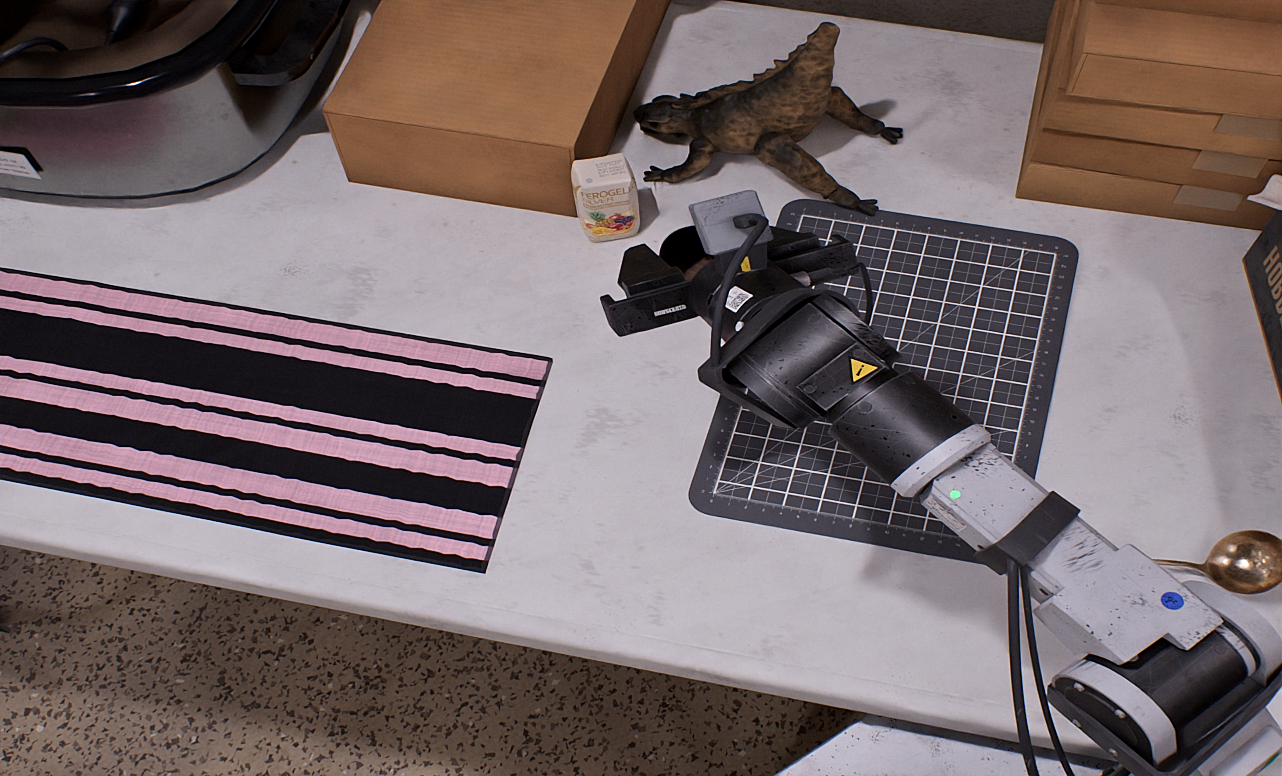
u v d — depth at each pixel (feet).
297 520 3.920
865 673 3.675
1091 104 3.929
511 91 4.179
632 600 3.788
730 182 4.476
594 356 4.168
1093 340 4.160
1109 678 2.483
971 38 4.756
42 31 4.294
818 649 3.710
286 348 4.198
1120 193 4.290
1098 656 2.547
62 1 4.368
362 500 3.946
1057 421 4.029
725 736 5.977
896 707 3.644
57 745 6.017
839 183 4.465
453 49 4.266
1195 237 4.334
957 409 2.646
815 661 3.694
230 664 6.179
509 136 4.095
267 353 4.190
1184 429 4.008
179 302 4.288
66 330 4.239
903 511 3.890
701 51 4.752
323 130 4.616
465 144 4.172
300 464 4.006
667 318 3.107
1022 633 3.720
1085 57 3.729
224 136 4.225
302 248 4.384
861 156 4.517
